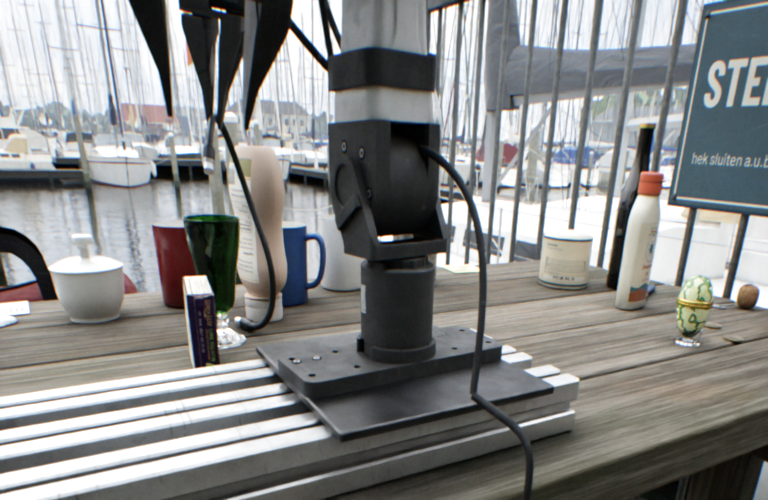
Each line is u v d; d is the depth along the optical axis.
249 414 0.413
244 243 0.739
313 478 0.387
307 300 0.888
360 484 0.408
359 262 0.954
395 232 0.452
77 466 0.333
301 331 0.751
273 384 0.481
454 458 0.447
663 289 1.070
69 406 0.408
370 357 0.463
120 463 0.341
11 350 0.648
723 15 1.006
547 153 1.423
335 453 0.388
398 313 0.440
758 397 0.601
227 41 0.557
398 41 0.391
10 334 0.698
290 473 0.384
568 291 1.023
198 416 0.398
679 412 0.558
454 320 0.825
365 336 0.461
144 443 0.382
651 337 0.783
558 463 0.458
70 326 0.735
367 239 0.415
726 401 0.588
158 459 0.352
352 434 0.372
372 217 0.415
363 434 0.376
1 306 0.801
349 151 0.422
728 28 1.003
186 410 0.412
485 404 0.388
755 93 0.982
